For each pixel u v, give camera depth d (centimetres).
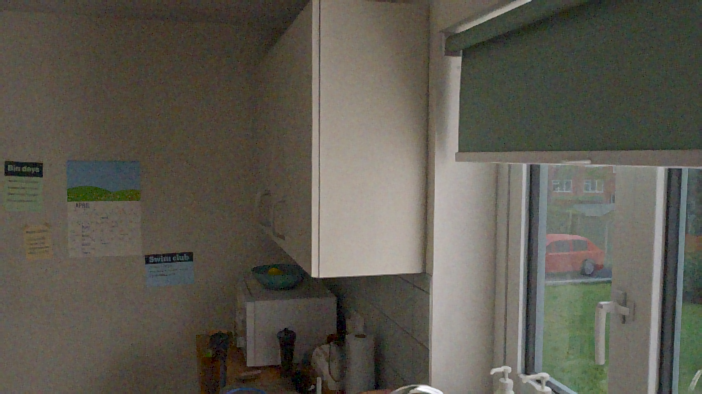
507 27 126.8
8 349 259.4
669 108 88.6
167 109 269.4
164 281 274.1
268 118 236.2
